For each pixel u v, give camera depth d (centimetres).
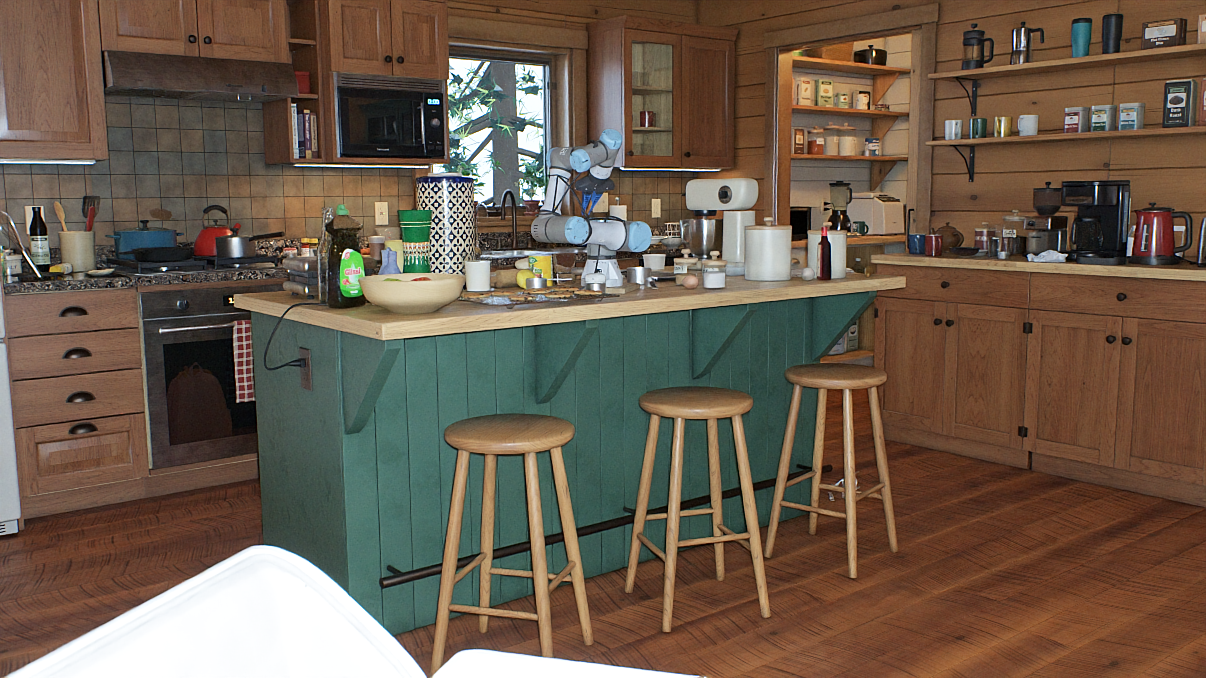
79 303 392.4
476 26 553.8
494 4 562.1
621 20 575.9
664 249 570.1
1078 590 316.2
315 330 279.5
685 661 270.5
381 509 281.4
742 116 631.5
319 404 281.9
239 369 424.3
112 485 415.5
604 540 332.1
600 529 316.5
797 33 589.6
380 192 530.6
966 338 465.8
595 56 596.7
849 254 736.7
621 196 629.0
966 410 469.1
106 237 452.5
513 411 305.1
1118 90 454.8
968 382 467.0
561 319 270.4
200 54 437.3
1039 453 449.9
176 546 364.2
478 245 558.0
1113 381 414.7
